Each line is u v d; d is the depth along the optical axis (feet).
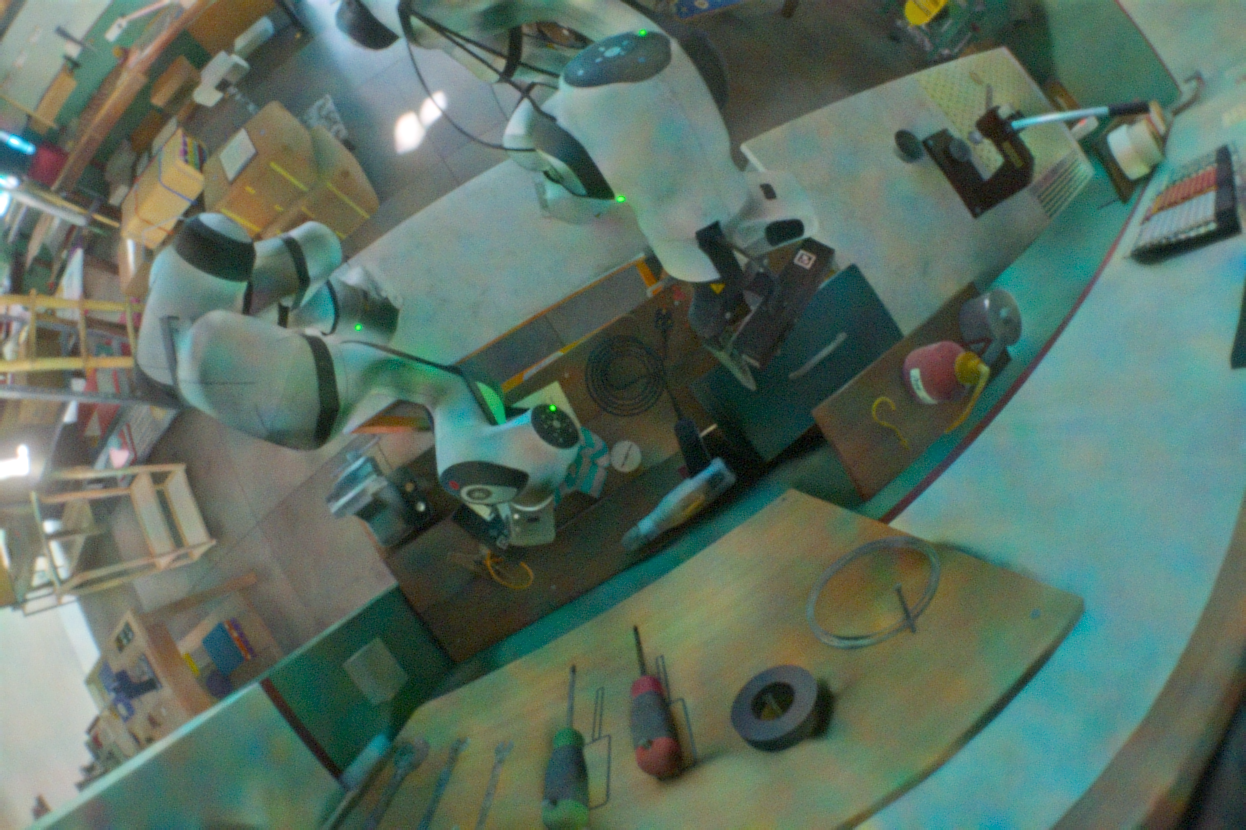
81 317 3.006
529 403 2.932
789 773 0.663
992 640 0.605
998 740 0.435
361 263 3.081
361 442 5.759
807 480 2.328
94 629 5.617
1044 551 0.712
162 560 4.694
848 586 1.159
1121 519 0.549
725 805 0.667
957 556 0.910
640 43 0.661
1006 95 3.062
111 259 5.972
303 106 5.997
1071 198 3.016
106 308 3.586
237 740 1.048
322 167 4.576
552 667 1.886
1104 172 2.690
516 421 1.738
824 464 2.368
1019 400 1.338
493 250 3.074
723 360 1.462
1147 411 0.654
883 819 0.458
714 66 0.918
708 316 1.233
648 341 2.944
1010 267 2.946
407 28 0.900
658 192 0.848
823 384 2.381
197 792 0.688
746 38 5.967
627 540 2.765
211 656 4.677
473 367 5.784
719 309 1.216
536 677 1.863
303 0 6.167
